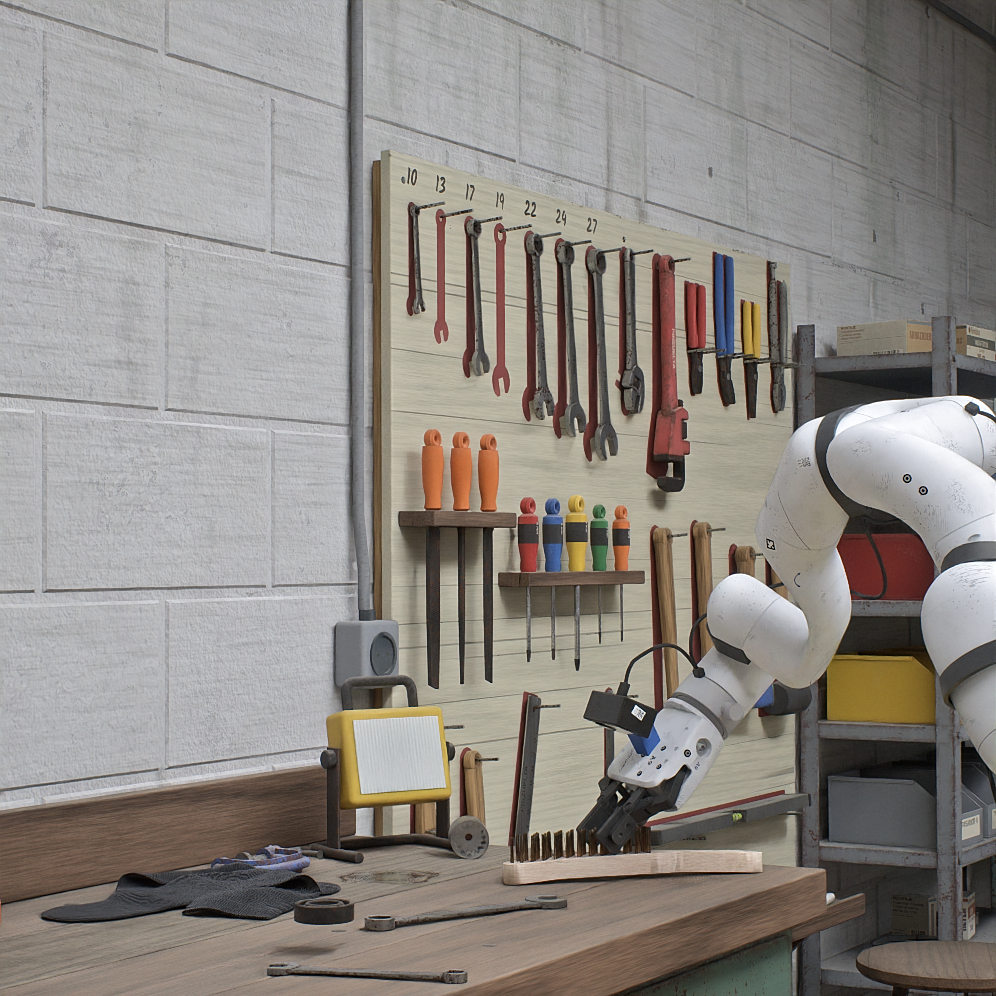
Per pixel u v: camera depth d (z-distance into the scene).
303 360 2.684
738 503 3.702
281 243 2.648
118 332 2.386
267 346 2.620
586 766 3.217
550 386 3.146
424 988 1.733
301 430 2.681
